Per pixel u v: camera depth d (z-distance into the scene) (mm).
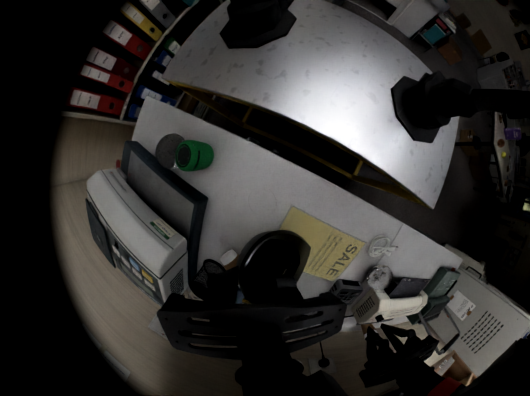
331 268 344
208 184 247
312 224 307
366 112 284
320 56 234
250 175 264
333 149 1172
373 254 362
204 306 55
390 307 327
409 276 436
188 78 176
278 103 249
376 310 311
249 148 252
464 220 1908
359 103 277
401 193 540
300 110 261
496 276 2225
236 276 128
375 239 350
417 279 383
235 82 215
